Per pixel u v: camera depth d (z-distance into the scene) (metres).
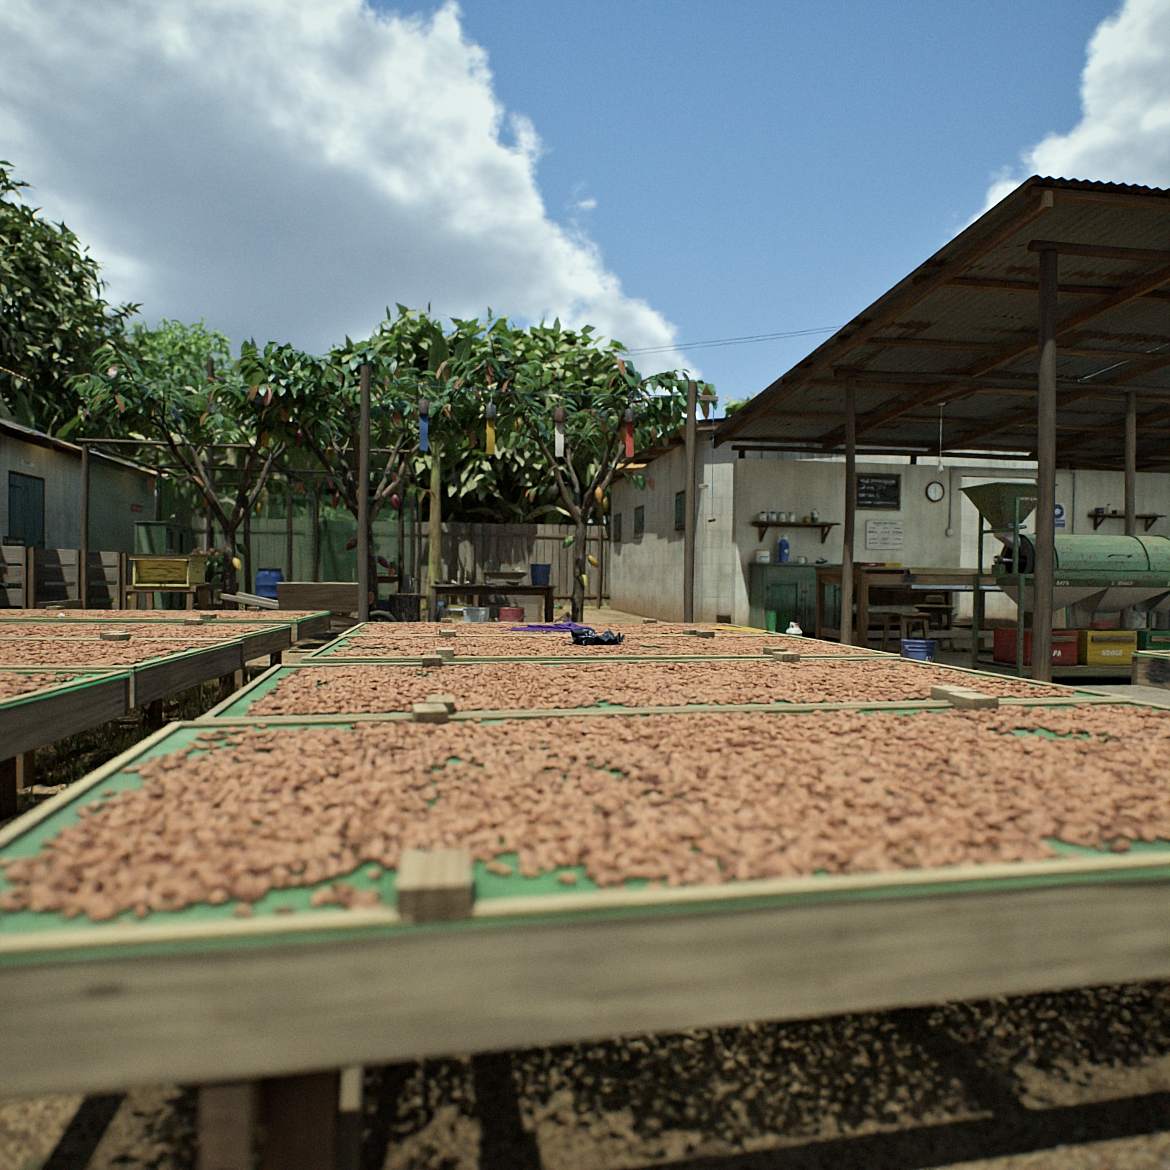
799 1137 1.126
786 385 8.110
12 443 11.381
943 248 5.406
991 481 12.160
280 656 6.396
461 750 1.628
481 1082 1.240
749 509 10.178
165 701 4.693
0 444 11.081
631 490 16.205
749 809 1.229
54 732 2.224
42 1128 1.128
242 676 5.393
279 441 10.272
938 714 2.102
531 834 1.100
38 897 0.877
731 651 3.750
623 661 3.288
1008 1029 1.402
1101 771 1.499
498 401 9.391
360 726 1.864
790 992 0.909
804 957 0.912
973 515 12.124
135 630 4.544
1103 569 5.995
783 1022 1.417
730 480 11.536
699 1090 1.227
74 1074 0.762
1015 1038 1.375
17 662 2.947
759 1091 1.226
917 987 0.942
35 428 21.049
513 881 0.952
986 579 7.806
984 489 6.027
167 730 1.767
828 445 10.511
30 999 0.753
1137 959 1.004
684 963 0.883
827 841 1.086
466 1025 0.836
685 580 6.399
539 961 0.850
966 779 1.445
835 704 2.229
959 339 7.037
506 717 1.996
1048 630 4.930
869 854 1.035
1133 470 7.866
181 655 3.254
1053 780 1.426
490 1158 1.079
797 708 2.155
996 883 0.960
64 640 3.902
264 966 0.795
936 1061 1.307
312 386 8.044
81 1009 0.762
